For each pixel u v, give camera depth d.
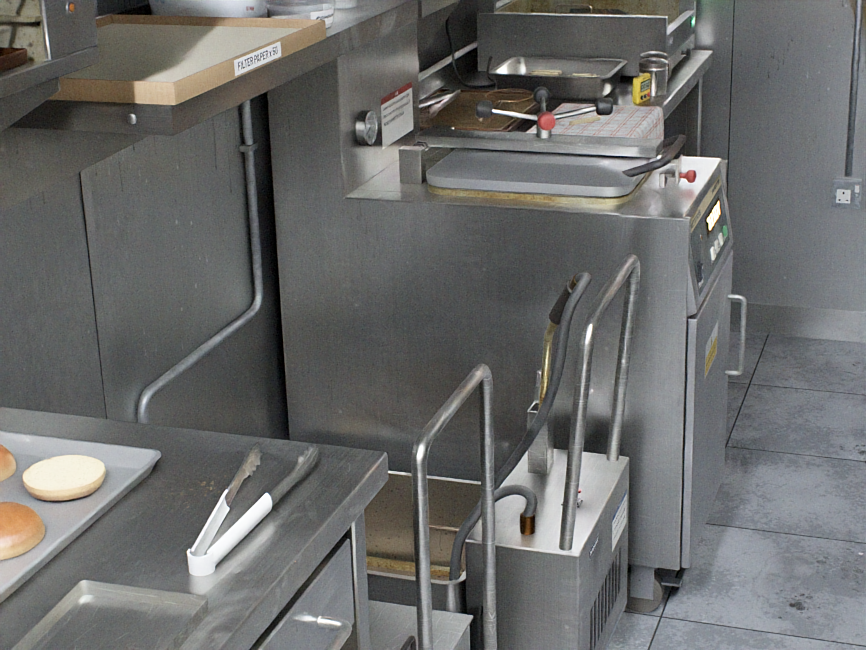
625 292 2.926
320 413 3.372
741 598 3.378
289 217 3.235
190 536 1.794
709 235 3.190
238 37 2.424
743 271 4.858
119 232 2.721
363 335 3.273
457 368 3.227
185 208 2.948
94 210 2.636
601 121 3.754
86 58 1.864
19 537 1.757
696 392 3.099
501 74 4.022
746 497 3.834
